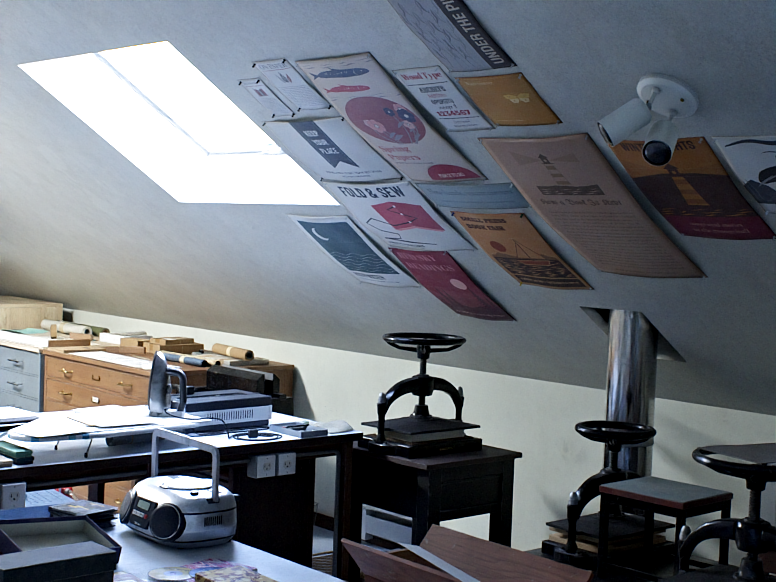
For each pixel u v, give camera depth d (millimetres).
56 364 7501
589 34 3373
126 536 3456
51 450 4677
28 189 7114
